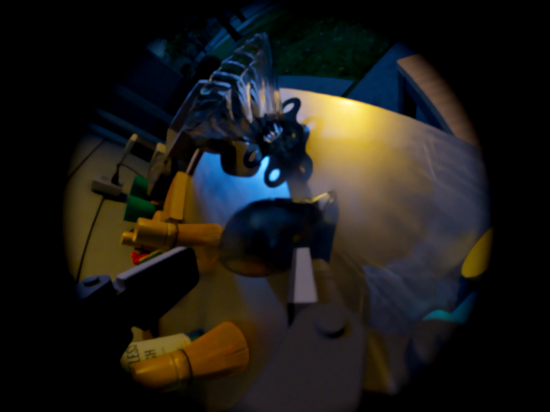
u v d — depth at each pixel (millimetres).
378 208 110
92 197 409
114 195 487
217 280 200
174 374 91
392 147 112
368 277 102
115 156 652
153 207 458
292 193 162
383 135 119
